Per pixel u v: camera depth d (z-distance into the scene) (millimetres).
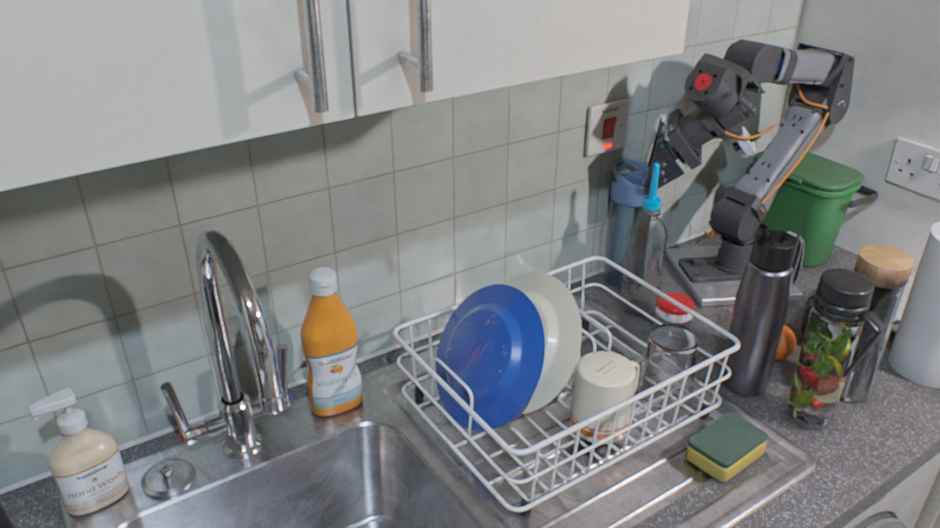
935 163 1300
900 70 1317
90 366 941
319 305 987
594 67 767
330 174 1019
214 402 1068
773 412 1081
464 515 931
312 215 1030
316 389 1042
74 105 514
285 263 1038
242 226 978
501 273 1282
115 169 858
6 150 502
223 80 565
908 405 1092
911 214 1373
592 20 740
